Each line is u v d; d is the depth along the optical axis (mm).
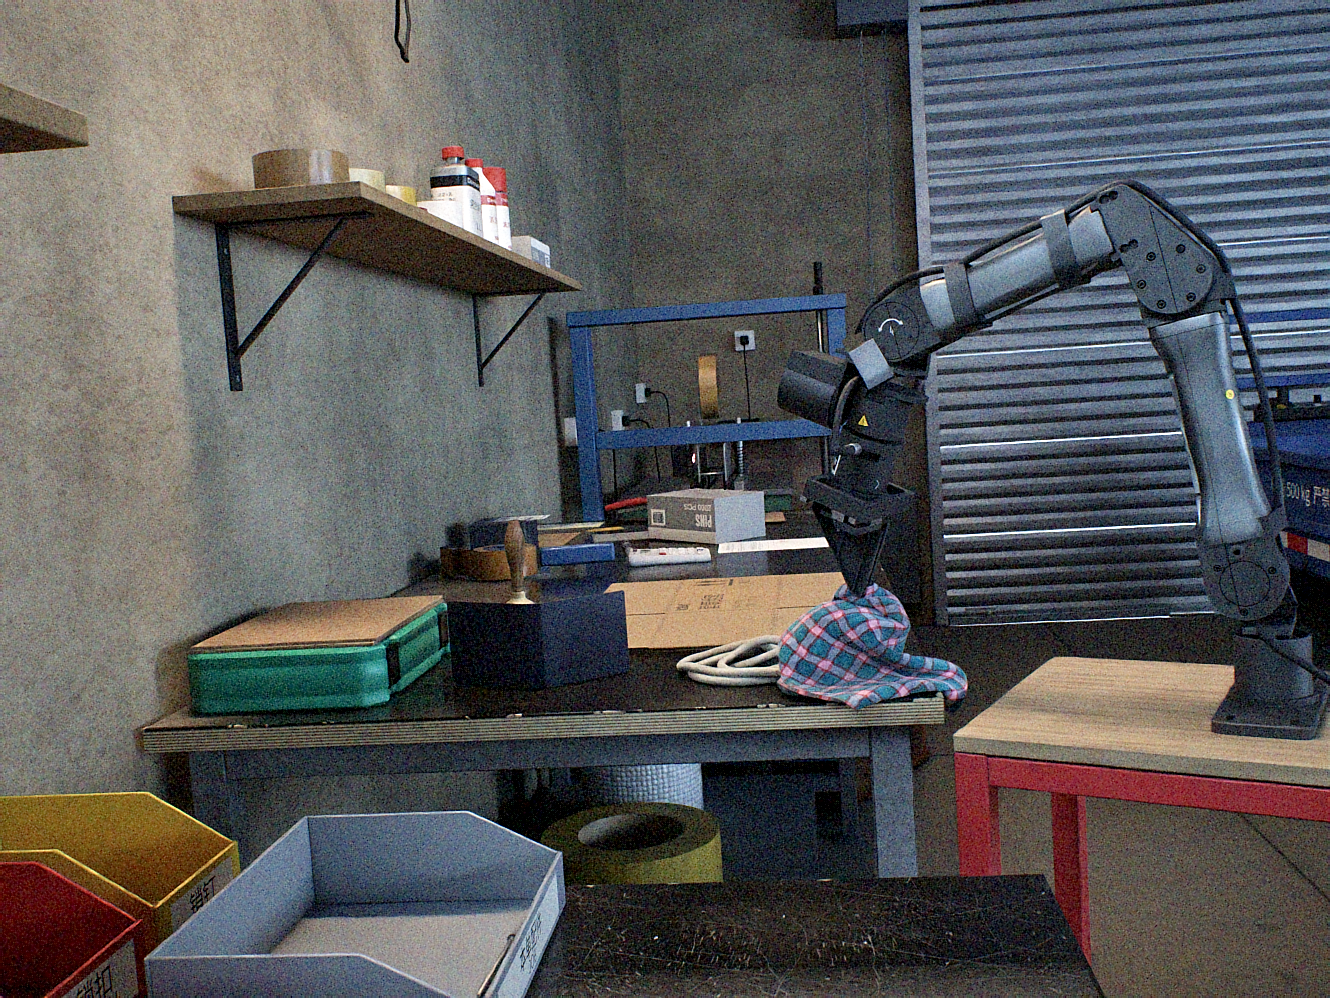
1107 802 3260
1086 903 1365
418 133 2465
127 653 1308
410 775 2199
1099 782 1038
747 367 5701
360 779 1957
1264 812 975
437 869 790
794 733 1271
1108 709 1142
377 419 2130
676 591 1927
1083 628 5412
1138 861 2864
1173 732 1060
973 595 5622
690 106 5619
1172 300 1074
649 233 5688
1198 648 4905
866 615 1267
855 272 5616
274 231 1662
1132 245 1089
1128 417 5509
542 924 716
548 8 3967
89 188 1285
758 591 1875
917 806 3323
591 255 4559
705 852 2351
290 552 1738
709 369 3664
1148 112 5405
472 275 2407
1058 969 659
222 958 596
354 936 748
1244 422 1096
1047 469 5549
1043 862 2894
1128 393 5495
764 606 1745
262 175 1488
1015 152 5475
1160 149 5414
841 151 5573
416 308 2387
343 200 1453
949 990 644
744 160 5618
